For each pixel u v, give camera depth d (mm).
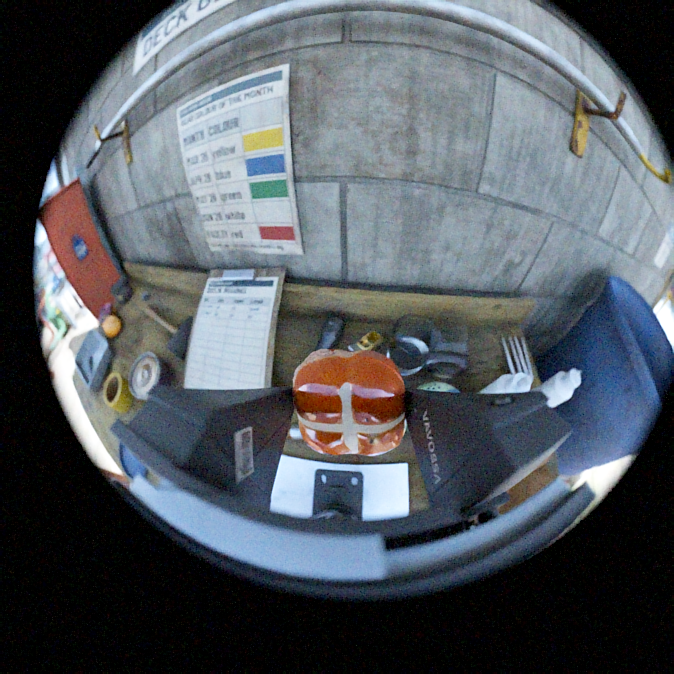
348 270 418
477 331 421
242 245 390
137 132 177
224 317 344
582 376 228
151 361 231
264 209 333
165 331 350
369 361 108
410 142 249
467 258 373
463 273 398
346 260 408
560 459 172
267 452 54
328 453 85
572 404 221
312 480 181
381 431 85
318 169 288
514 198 276
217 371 283
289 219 345
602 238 270
